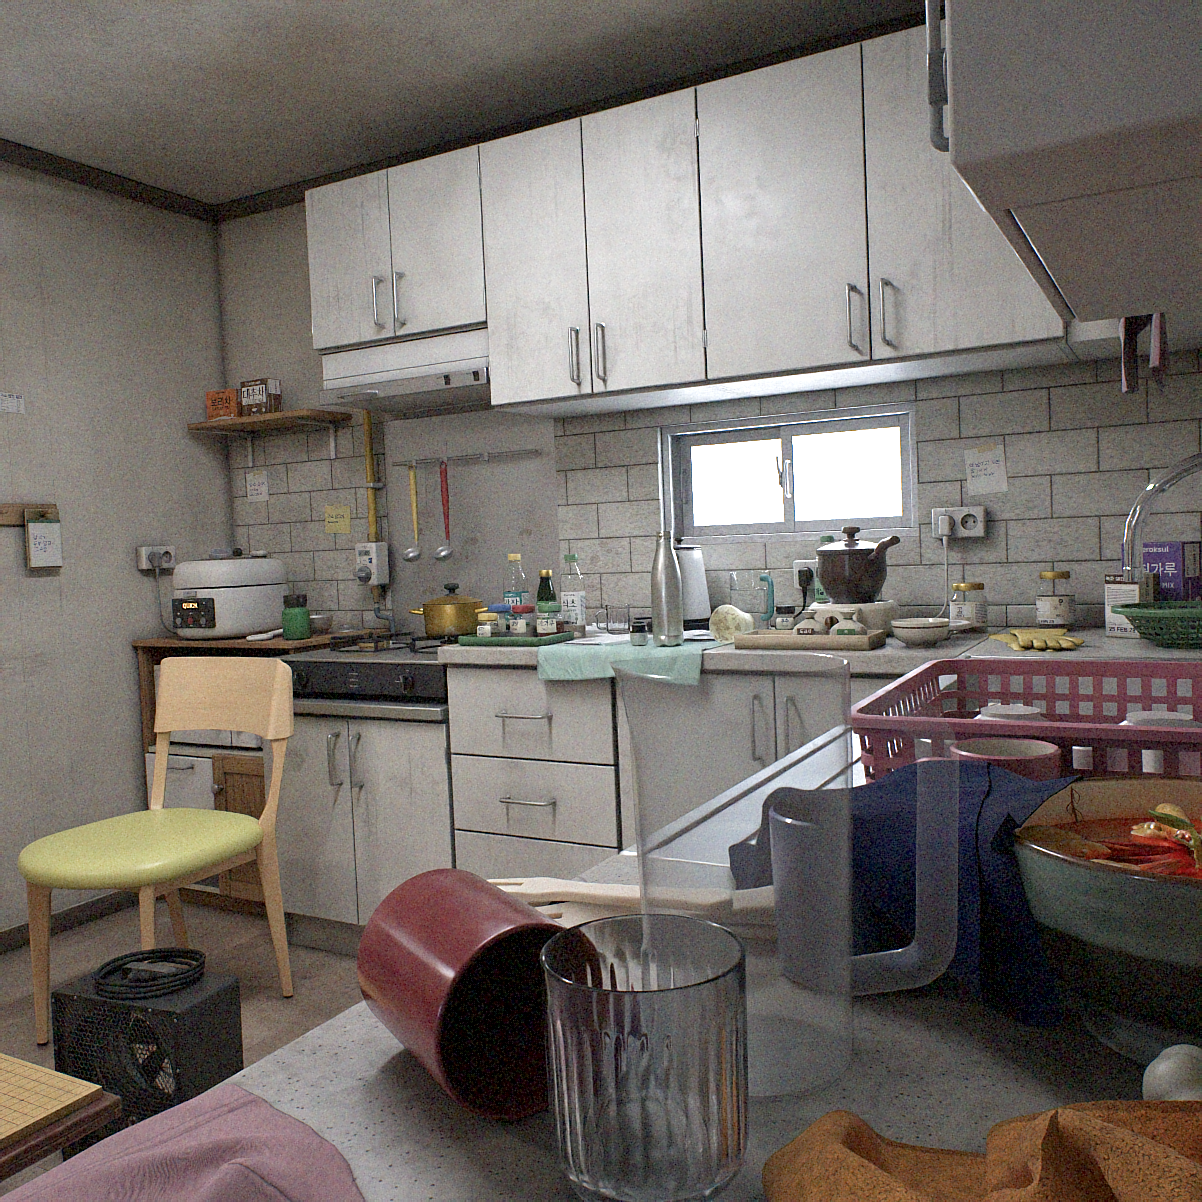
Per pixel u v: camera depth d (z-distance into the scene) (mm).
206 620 3205
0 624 3024
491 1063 485
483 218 2785
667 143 2521
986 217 2188
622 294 2602
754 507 2916
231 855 2409
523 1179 401
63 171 3197
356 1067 493
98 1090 1681
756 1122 433
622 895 624
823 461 2774
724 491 2956
